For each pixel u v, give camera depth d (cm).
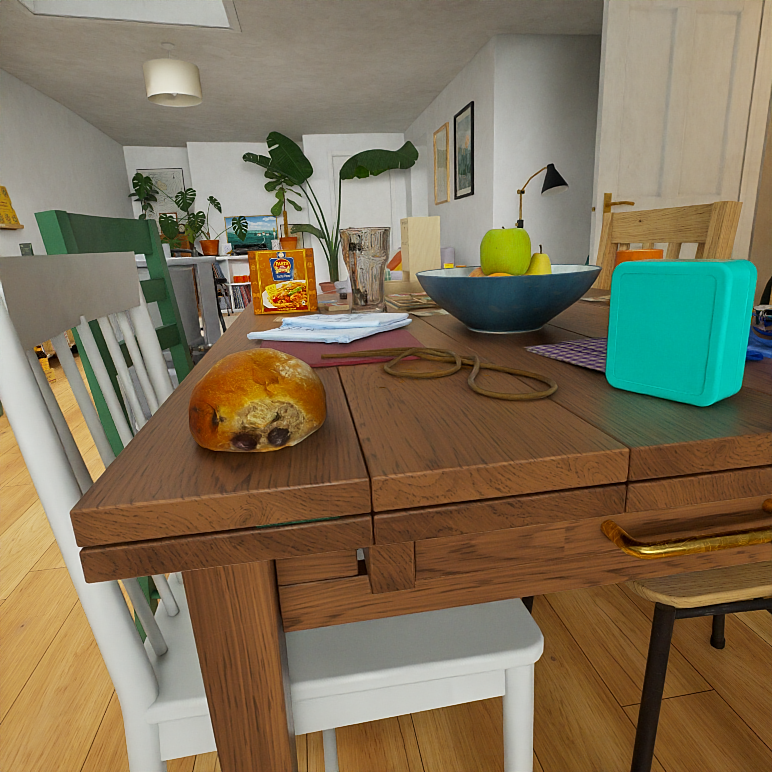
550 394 44.9
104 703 105.4
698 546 36.6
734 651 110.8
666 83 255.8
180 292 209.0
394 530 32.4
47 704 105.8
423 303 106.0
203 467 33.8
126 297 70.9
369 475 32.0
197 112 563.0
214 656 37.9
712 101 263.6
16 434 41.8
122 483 32.0
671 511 40.6
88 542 29.5
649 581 64.4
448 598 42.1
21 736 99.0
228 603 36.9
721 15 253.4
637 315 43.1
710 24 253.3
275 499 30.6
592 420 38.8
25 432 41.6
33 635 125.3
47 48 384.3
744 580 63.8
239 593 36.8
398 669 53.2
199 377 57.6
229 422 34.2
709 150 270.1
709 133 267.7
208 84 465.8
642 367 43.6
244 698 39.4
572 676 106.5
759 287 459.1
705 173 272.9
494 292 67.1
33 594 140.6
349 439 37.4
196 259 204.9
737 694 100.6
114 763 92.9
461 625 58.6
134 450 37.2
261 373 35.8
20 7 314.0
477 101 418.5
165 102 395.6
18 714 103.8
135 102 527.6
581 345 60.7
